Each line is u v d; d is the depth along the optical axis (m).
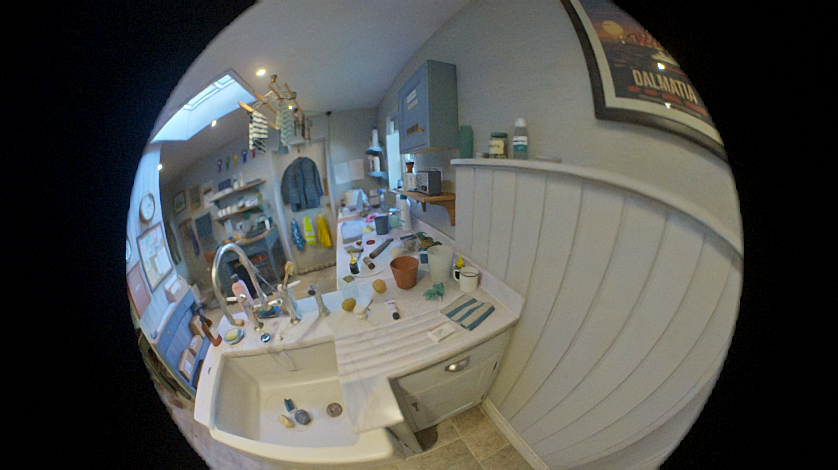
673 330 0.151
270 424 0.345
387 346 0.547
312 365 0.591
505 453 0.692
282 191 2.171
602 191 0.309
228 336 0.412
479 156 0.650
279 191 2.189
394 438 0.385
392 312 0.658
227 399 0.256
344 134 2.249
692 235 0.111
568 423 0.418
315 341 0.556
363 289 0.821
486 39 0.426
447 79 0.674
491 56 0.462
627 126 0.212
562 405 0.462
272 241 2.047
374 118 2.329
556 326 0.503
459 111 0.766
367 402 0.372
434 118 0.746
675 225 0.152
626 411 0.214
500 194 0.627
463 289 0.790
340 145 2.295
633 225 0.254
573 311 0.441
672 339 0.148
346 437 0.411
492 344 0.663
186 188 1.025
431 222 1.361
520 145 0.483
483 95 0.599
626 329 0.282
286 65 0.588
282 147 1.366
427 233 1.408
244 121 1.063
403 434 0.433
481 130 0.687
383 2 0.299
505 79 0.473
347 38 0.567
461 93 0.705
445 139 0.812
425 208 1.387
